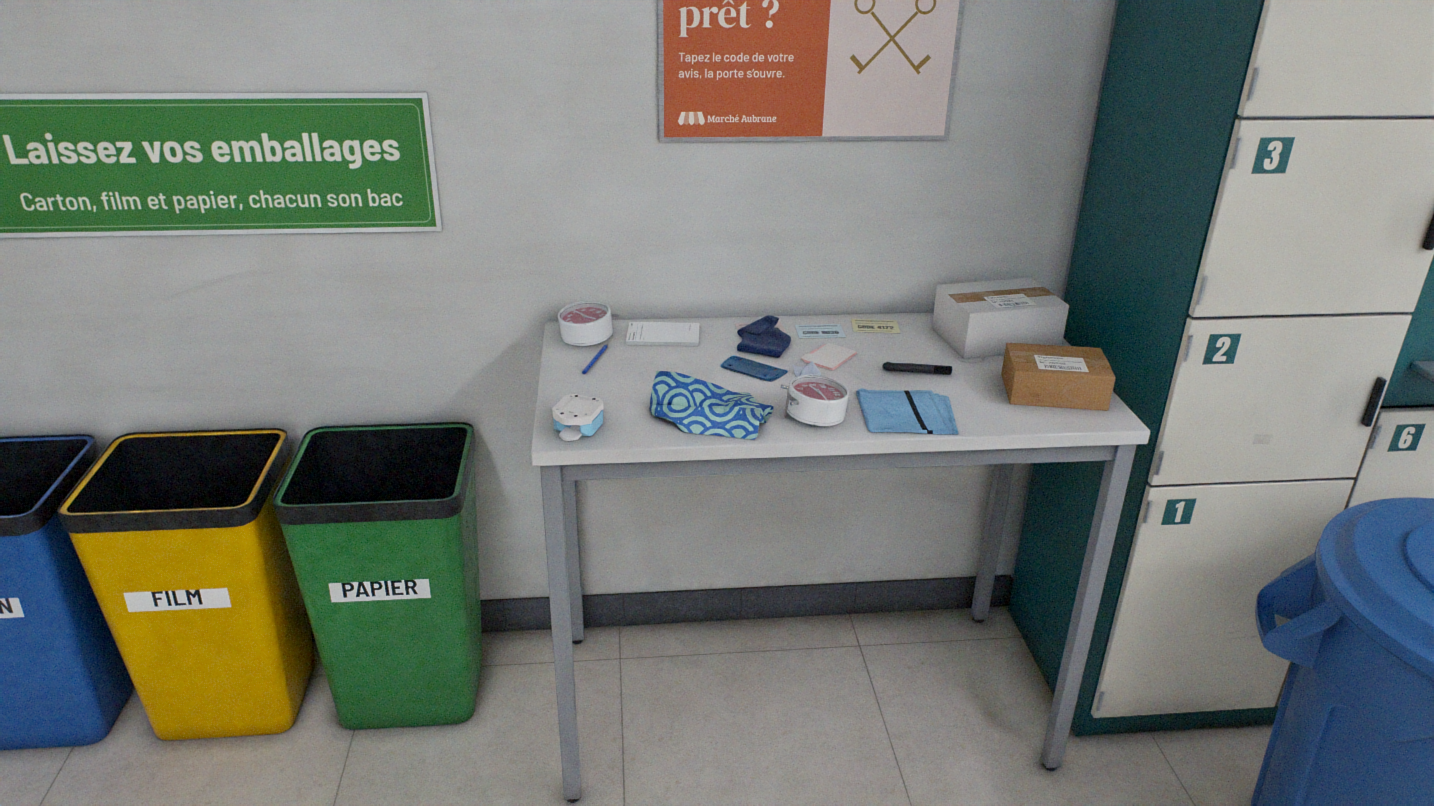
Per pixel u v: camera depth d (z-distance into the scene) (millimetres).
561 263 2256
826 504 2616
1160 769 2329
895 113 2169
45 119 2014
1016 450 1922
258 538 2129
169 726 2327
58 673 2221
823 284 2339
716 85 2108
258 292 2221
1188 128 1860
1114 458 1946
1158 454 2006
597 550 2613
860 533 2668
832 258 2312
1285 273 1849
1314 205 1793
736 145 2175
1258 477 2053
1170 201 1928
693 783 2272
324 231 2168
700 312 2341
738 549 2653
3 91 1990
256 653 2246
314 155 2094
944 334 2234
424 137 2099
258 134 2065
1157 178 1971
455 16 2006
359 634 2247
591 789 2253
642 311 2326
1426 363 1976
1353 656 1734
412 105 2068
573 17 2028
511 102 2090
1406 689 1652
